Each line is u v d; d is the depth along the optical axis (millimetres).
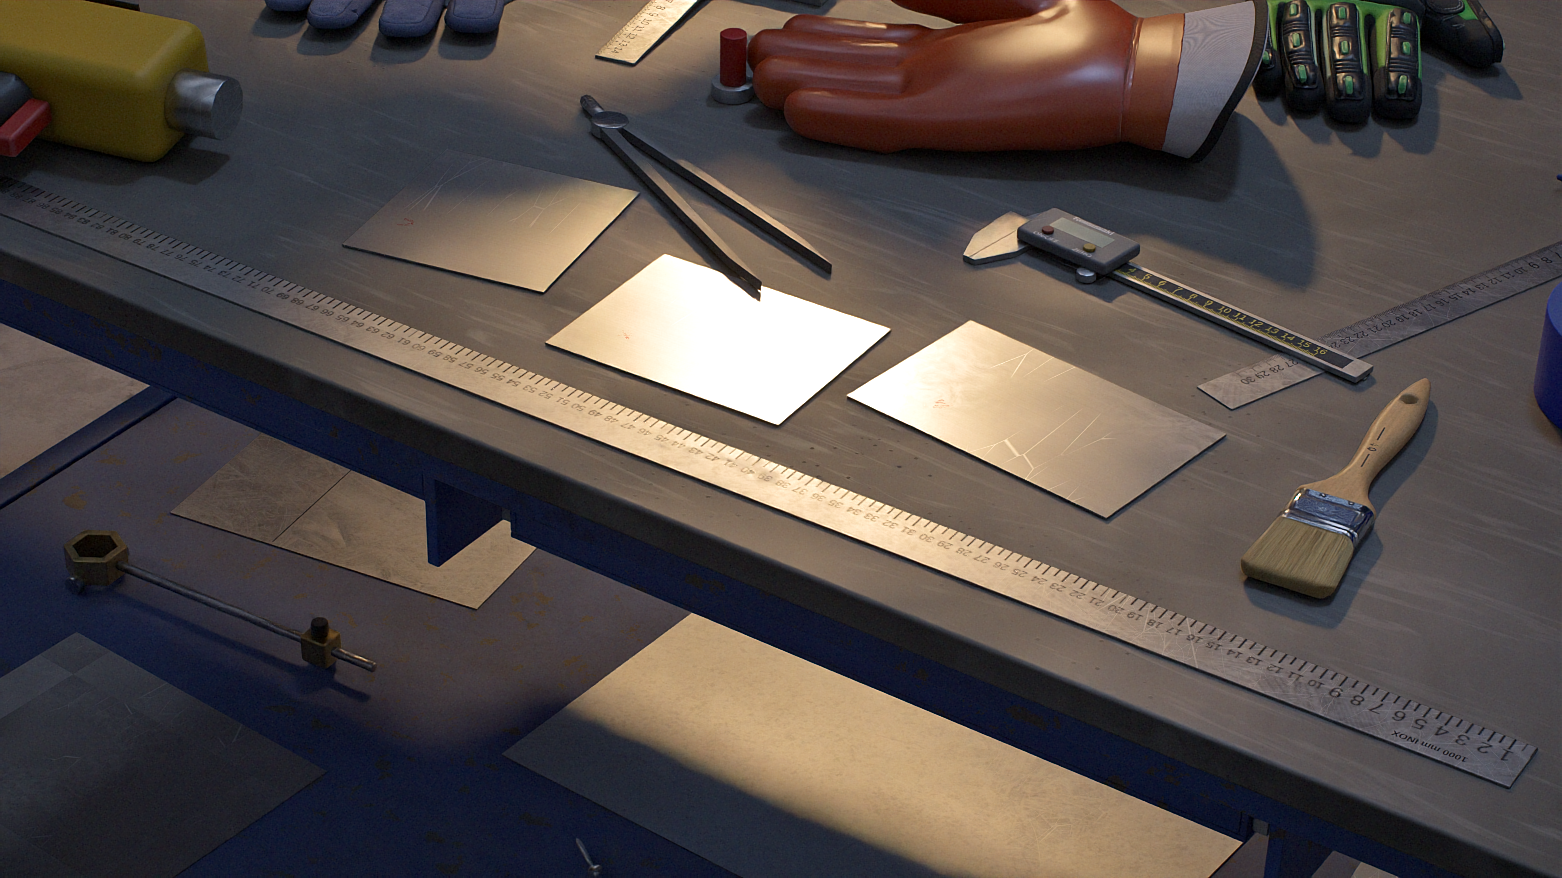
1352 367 1677
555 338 1691
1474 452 1621
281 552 2749
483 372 1662
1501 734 1431
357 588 2708
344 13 1976
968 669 1489
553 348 1686
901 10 2028
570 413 1631
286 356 1674
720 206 1815
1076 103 1835
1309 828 1457
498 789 2493
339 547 2754
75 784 2485
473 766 2516
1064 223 1782
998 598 1509
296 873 2407
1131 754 1498
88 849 2422
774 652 2643
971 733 2559
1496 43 1962
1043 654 1474
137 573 2682
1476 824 1379
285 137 1873
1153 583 1522
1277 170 1863
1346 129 1907
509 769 2514
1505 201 1838
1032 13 1904
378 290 1731
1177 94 1827
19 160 1844
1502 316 1732
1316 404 1655
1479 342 1709
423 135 1878
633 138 1869
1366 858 1445
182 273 1739
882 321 1715
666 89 1932
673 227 1794
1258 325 1710
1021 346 1693
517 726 2558
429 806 2475
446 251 1764
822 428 1627
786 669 2624
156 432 2899
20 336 3415
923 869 2422
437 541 1772
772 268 1759
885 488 1584
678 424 1628
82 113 1827
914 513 1566
